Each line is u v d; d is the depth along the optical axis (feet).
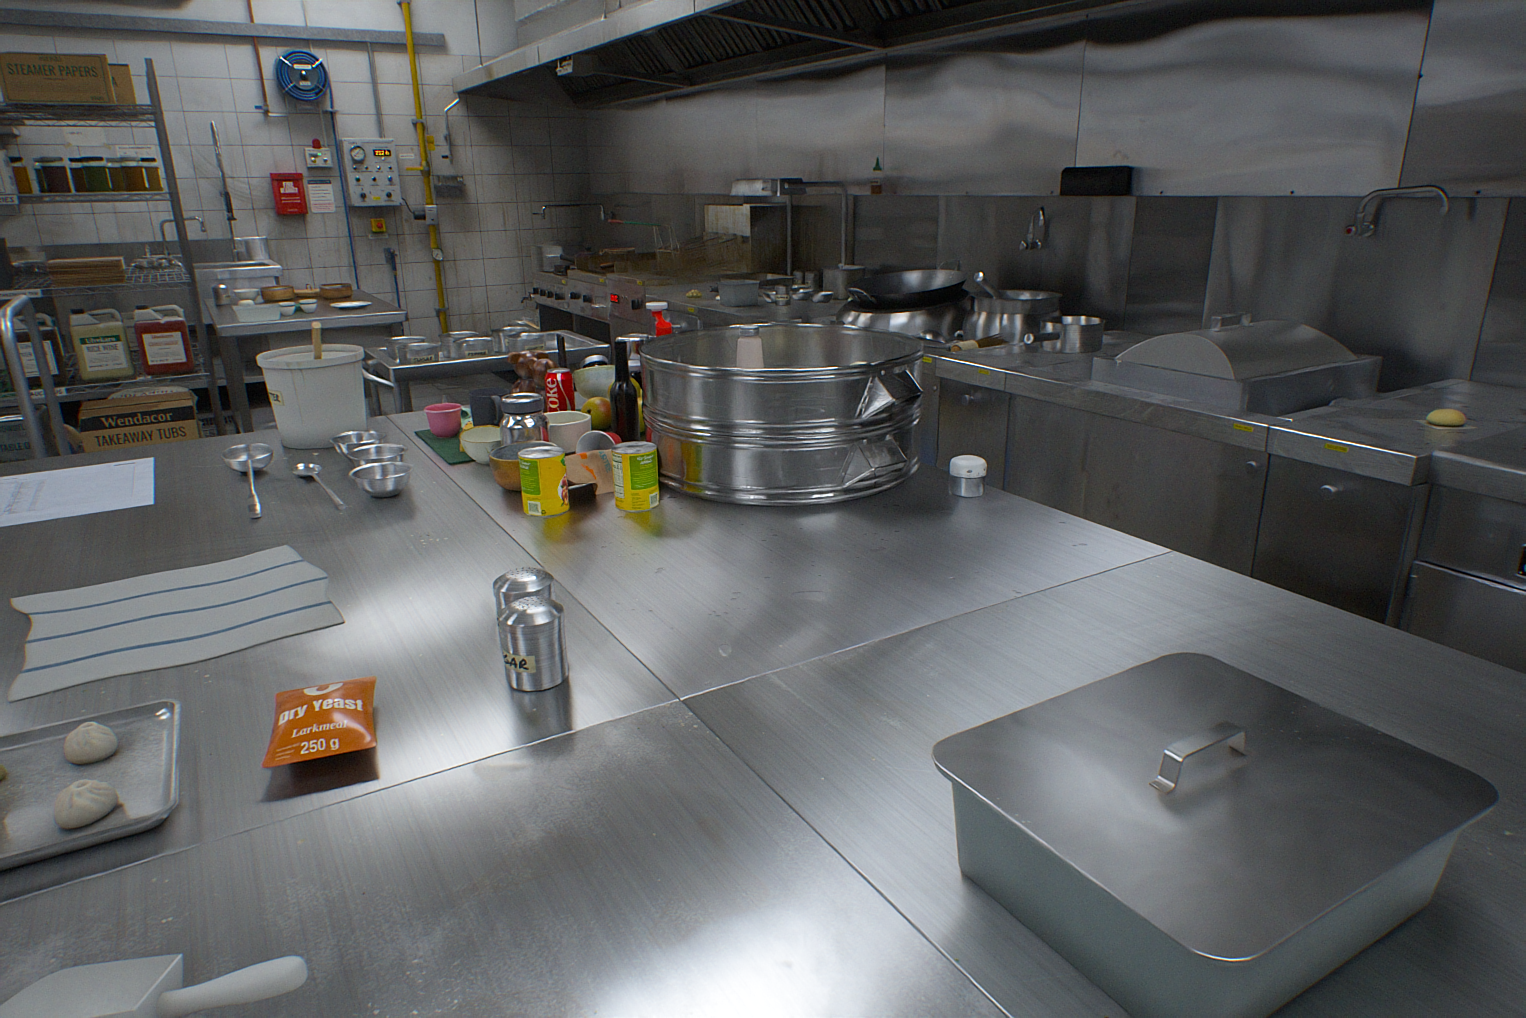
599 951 2.275
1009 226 12.316
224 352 16.334
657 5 13.291
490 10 22.580
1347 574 6.639
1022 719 2.578
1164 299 10.571
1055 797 2.252
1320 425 6.845
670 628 3.915
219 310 14.593
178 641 3.877
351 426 6.819
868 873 2.514
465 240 23.673
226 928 2.368
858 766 2.972
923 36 13.182
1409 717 3.184
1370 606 6.545
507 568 4.560
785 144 16.964
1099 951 2.097
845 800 2.810
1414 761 2.365
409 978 2.208
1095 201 11.121
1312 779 2.302
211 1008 2.138
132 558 4.772
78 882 2.537
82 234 19.843
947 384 9.823
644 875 2.521
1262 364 7.957
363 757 3.068
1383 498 6.350
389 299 23.154
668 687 3.463
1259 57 9.606
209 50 20.091
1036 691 3.385
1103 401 8.080
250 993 2.038
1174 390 8.067
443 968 2.234
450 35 22.295
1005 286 12.555
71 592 4.367
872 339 6.428
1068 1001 2.114
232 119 20.611
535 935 2.327
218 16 20.015
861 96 14.963
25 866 2.601
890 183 14.737
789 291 13.923
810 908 2.397
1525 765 2.918
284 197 21.278
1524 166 7.918
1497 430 6.628
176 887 2.511
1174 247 10.357
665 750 3.074
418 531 5.072
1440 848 2.246
